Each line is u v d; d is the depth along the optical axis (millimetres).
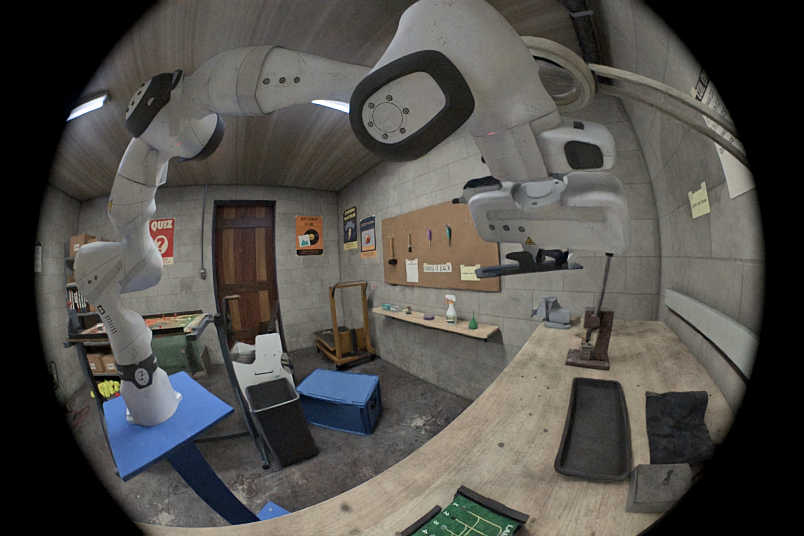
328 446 1035
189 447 190
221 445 748
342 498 167
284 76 146
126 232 136
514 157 131
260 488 546
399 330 2184
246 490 489
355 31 541
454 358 1646
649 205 505
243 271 2461
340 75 184
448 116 117
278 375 1550
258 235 2599
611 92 106
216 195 1901
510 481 170
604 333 382
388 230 2165
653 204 482
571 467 144
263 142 1411
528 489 143
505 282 1285
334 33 530
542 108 95
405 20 75
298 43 535
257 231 2585
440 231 1651
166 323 667
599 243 143
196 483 142
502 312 1310
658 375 200
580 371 394
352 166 2291
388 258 2199
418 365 1994
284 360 1894
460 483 190
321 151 1829
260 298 2634
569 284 952
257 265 2605
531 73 82
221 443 766
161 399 177
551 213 170
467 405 1455
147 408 130
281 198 2540
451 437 298
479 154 1314
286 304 2638
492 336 1373
